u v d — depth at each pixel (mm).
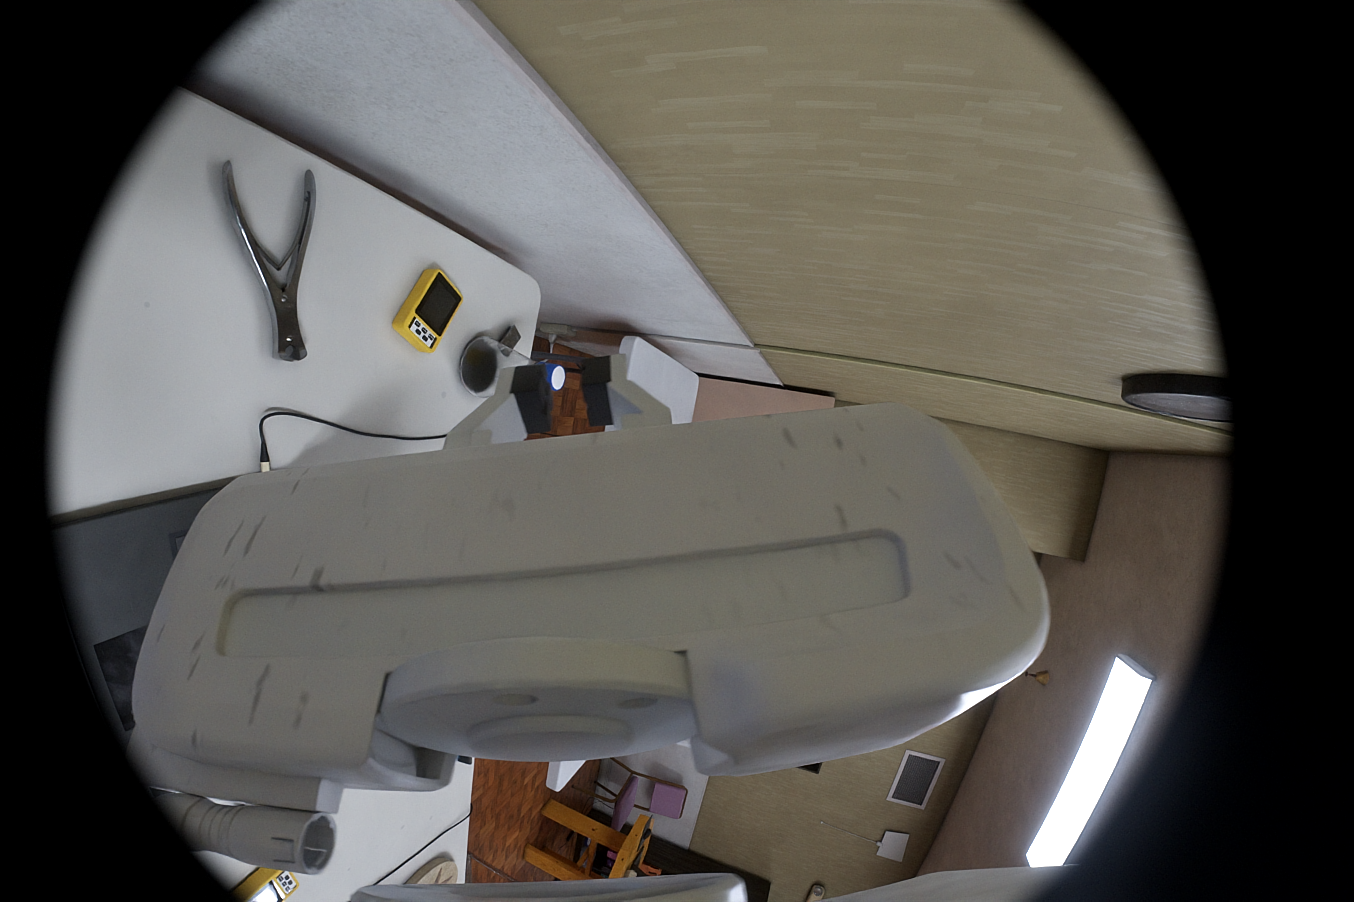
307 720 69
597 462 106
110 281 299
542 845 3261
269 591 89
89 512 313
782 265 722
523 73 331
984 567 75
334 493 105
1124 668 1634
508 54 309
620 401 139
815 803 3468
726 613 82
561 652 64
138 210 304
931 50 239
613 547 91
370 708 70
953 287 638
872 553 88
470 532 95
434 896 52
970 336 862
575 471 105
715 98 347
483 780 2332
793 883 3536
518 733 71
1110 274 442
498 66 327
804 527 90
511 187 570
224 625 84
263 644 81
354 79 347
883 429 107
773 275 780
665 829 3980
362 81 351
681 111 374
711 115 372
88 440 306
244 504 105
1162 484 1717
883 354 1232
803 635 72
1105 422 1390
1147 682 1488
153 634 80
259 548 95
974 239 477
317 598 89
